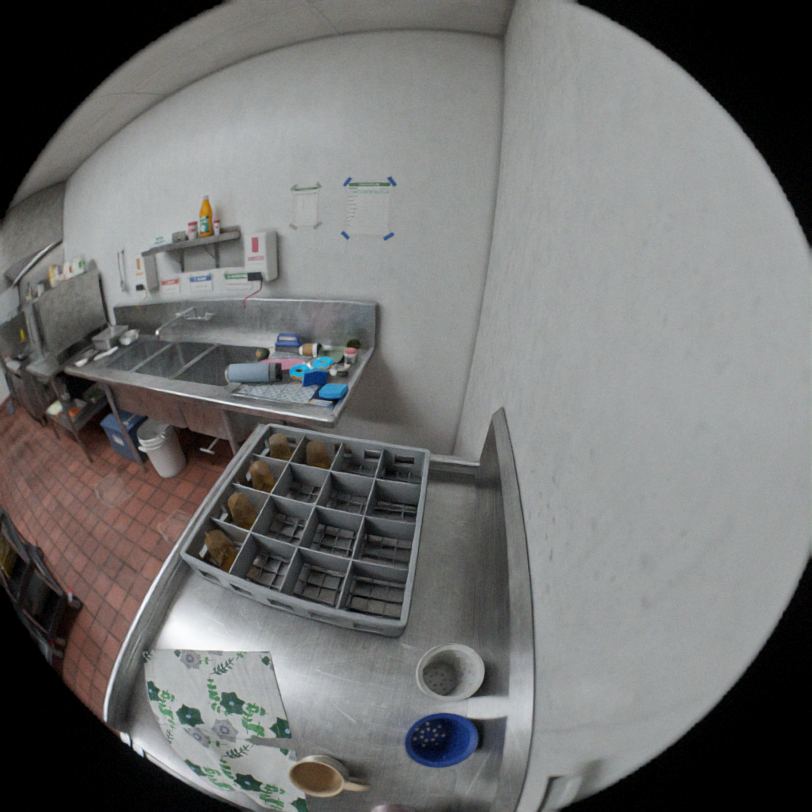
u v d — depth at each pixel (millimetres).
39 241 985
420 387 1733
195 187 1205
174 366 1652
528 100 515
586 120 261
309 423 1076
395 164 1114
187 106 864
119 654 261
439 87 853
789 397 59
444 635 512
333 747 279
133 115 747
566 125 335
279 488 741
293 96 912
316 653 457
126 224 1320
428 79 831
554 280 482
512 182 813
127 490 1585
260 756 220
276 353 1512
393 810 127
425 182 1148
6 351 1502
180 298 1619
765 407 81
